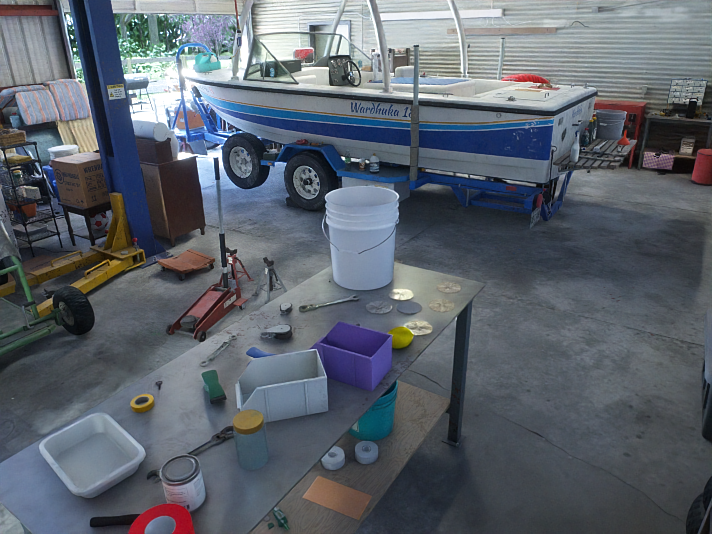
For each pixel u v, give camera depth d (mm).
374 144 5246
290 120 5730
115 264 4254
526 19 7954
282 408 1423
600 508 2135
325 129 5499
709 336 2619
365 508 1905
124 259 4348
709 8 6674
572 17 7590
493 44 8354
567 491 2221
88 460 1300
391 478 2034
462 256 4600
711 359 2434
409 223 5422
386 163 5941
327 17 9821
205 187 6878
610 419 2631
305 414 1452
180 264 4339
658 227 5197
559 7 7634
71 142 7424
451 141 4784
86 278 4003
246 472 1263
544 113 4253
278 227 5381
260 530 1825
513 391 2859
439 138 4833
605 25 7401
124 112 4163
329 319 1942
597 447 2455
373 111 5073
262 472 1263
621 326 3462
